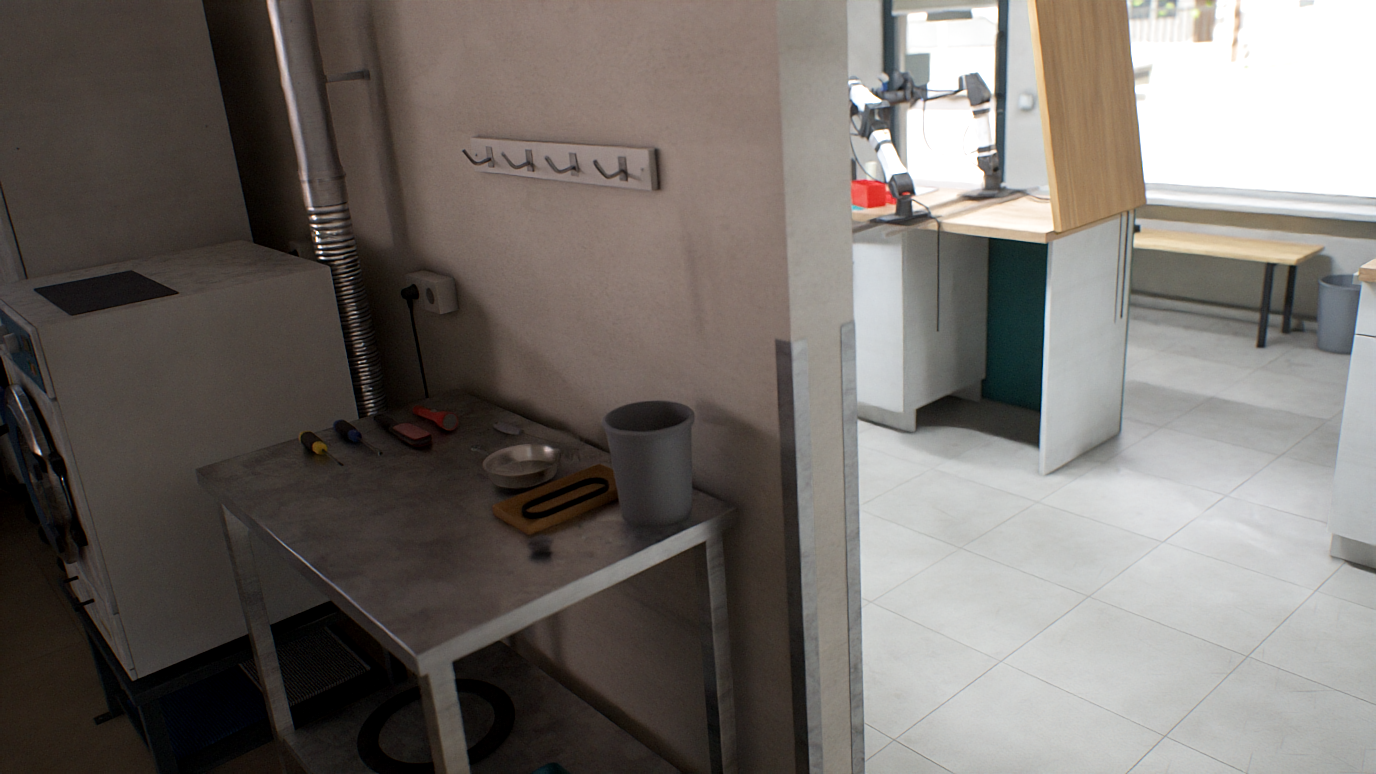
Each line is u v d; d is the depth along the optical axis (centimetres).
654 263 187.2
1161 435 416.6
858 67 690.0
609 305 201.5
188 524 236.1
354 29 251.6
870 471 404.8
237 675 290.9
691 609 208.5
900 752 252.3
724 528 183.8
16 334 222.7
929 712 265.7
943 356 440.9
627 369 202.8
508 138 212.7
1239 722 253.5
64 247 275.6
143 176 284.3
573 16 185.7
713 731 199.5
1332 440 400.5
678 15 165.3
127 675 243.1
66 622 340.7
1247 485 370.5
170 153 287.4
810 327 168.2
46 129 267.5
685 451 177.6
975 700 268.8
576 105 192.1
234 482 212.1
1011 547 341.5
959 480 391.5
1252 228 530.6
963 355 450.4
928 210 382.6
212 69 290.0
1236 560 323.7
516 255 222.8
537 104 201.6
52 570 376.5
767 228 163.0
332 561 176.5
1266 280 494.2
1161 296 575.1
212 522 239.5
